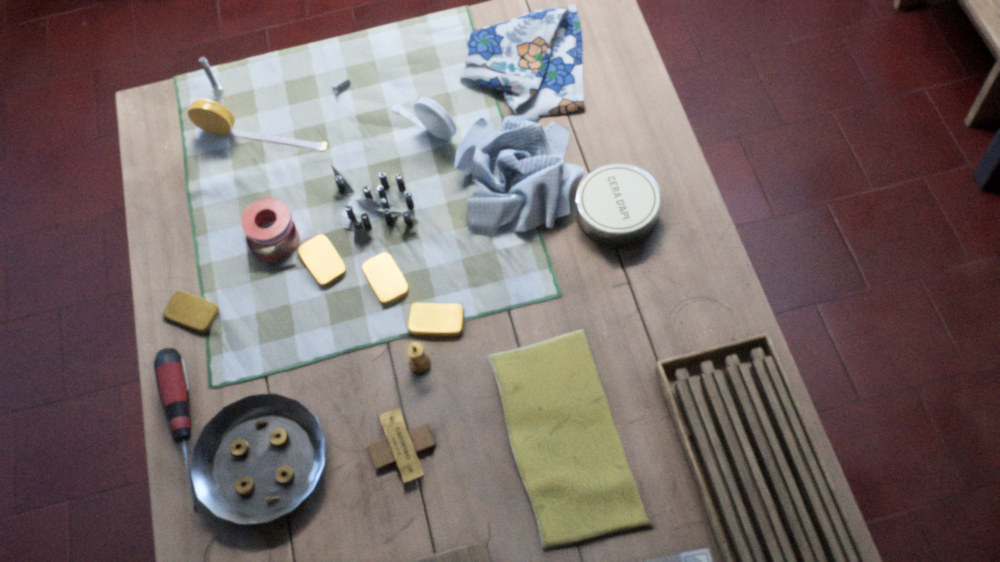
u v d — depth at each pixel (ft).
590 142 3.656
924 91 6.918
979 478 5.638
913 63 7.039
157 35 7.722
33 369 6.432
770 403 3.027
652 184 3.438
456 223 3.532
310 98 3.851
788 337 6.132
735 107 6.978
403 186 3.584
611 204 3.413
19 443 6.195
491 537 3.002
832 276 6.304
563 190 3.478
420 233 3.524
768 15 7.346
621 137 3.656
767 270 6.360
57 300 6.663
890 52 7.100
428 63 3.888
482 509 3.045
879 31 7.196
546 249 3.454
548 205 3.449
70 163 7.199
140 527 5.881
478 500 3.059
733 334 3.253
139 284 3.518
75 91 7.518
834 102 6.933
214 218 3.621
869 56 7.097
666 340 3.262
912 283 6.239
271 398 3.209
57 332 6.547
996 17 6.140
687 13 7.415
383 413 3.186
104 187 7.074
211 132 3.791
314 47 3.959
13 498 6.028
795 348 6.094
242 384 3.305
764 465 2.957
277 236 3.465
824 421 5.864
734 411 3.024
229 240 3.572
